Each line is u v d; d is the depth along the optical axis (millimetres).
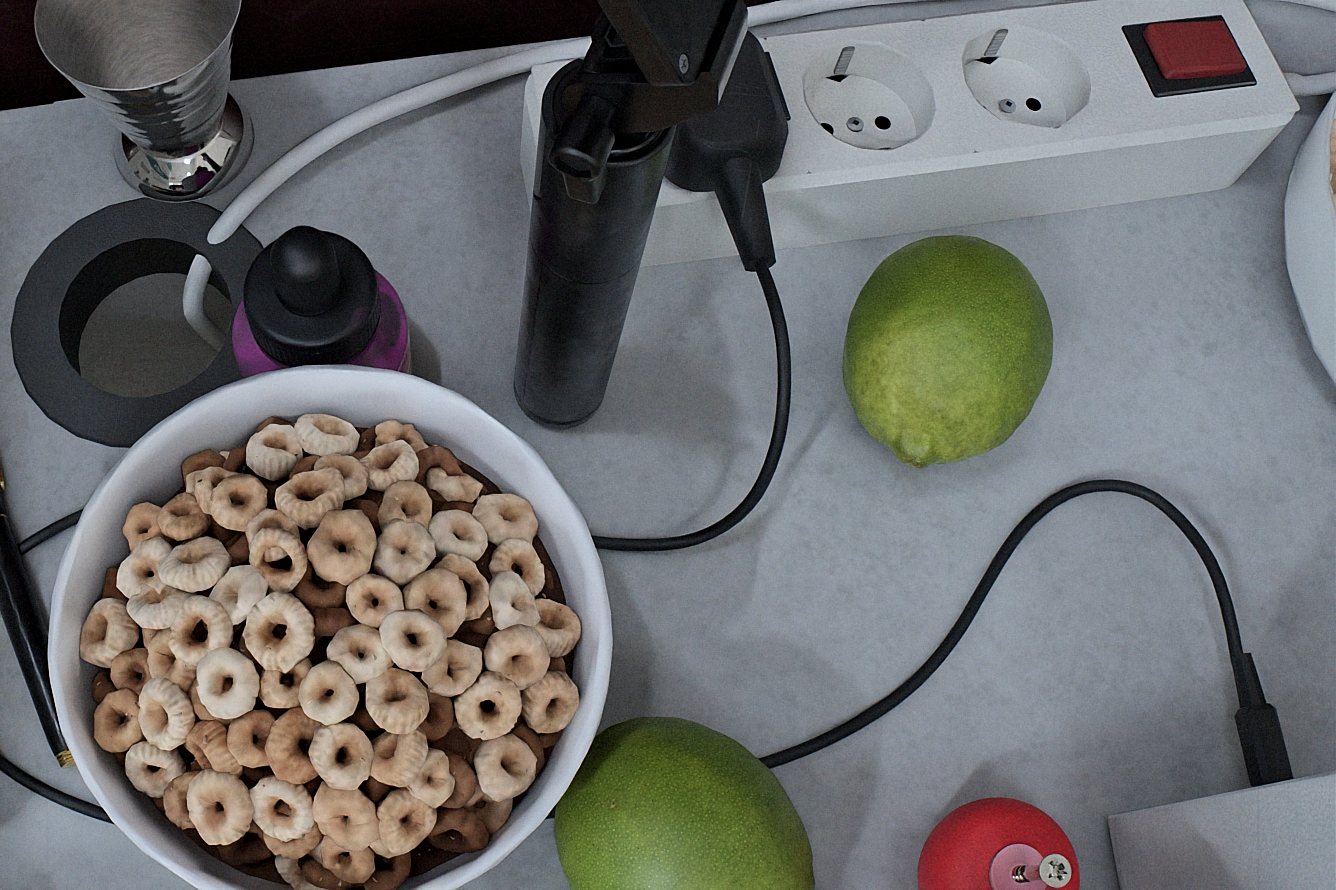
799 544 353
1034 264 385
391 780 267
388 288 370
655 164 254
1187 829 260
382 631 280
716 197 370
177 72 444
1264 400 351
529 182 413
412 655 275
